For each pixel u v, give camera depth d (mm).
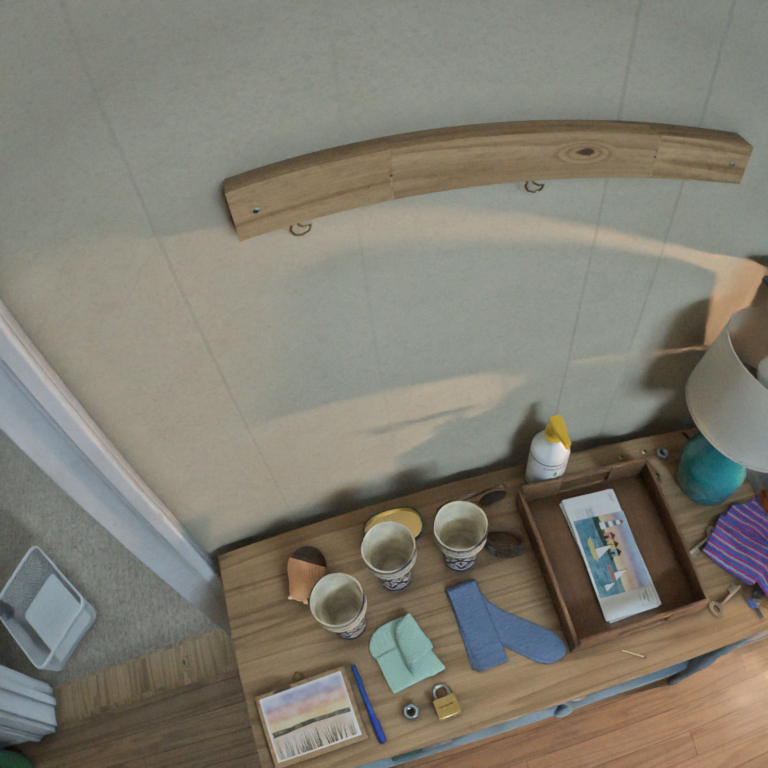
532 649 1088
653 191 589
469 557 1057
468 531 1087
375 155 442
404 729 1057
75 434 657
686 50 359
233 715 1861
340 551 1140
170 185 415
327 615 1042
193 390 730
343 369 806
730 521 1153
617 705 1872
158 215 444
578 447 1235
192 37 258
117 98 286
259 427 865
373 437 996
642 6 303
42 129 272
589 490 1166
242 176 435
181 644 1910
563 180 558
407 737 1054
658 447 1202
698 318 881
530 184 558
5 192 311
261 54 306
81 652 1910
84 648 1914
